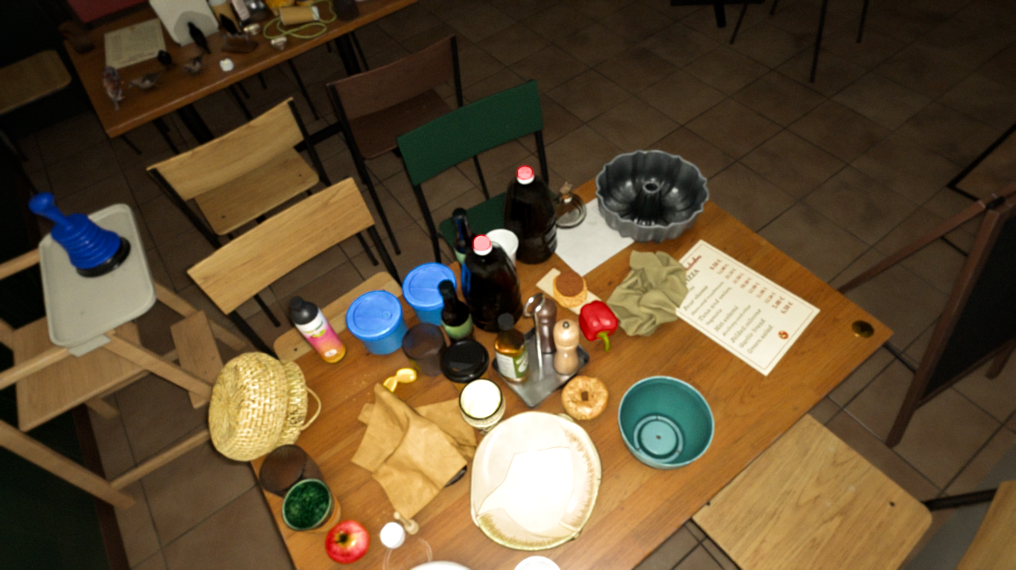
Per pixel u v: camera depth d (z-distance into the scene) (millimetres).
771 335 1129
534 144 2661
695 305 1186
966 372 1614
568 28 3229
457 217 1100
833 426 1753
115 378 1444
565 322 996
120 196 2700
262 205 1914
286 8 1986
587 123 2718
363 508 999
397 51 3243
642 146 2587
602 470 938
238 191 1967
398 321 1117
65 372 1469
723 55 2947
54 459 1479
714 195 2369
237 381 969
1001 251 1240
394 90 1833
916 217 2207
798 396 1051
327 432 1090
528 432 1021
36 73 2566
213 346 1789
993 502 1008
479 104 1596
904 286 2028
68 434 1819
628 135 2640
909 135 2478
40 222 2639
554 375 1116
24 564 1325
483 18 3376
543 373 1120
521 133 1718
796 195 2329
